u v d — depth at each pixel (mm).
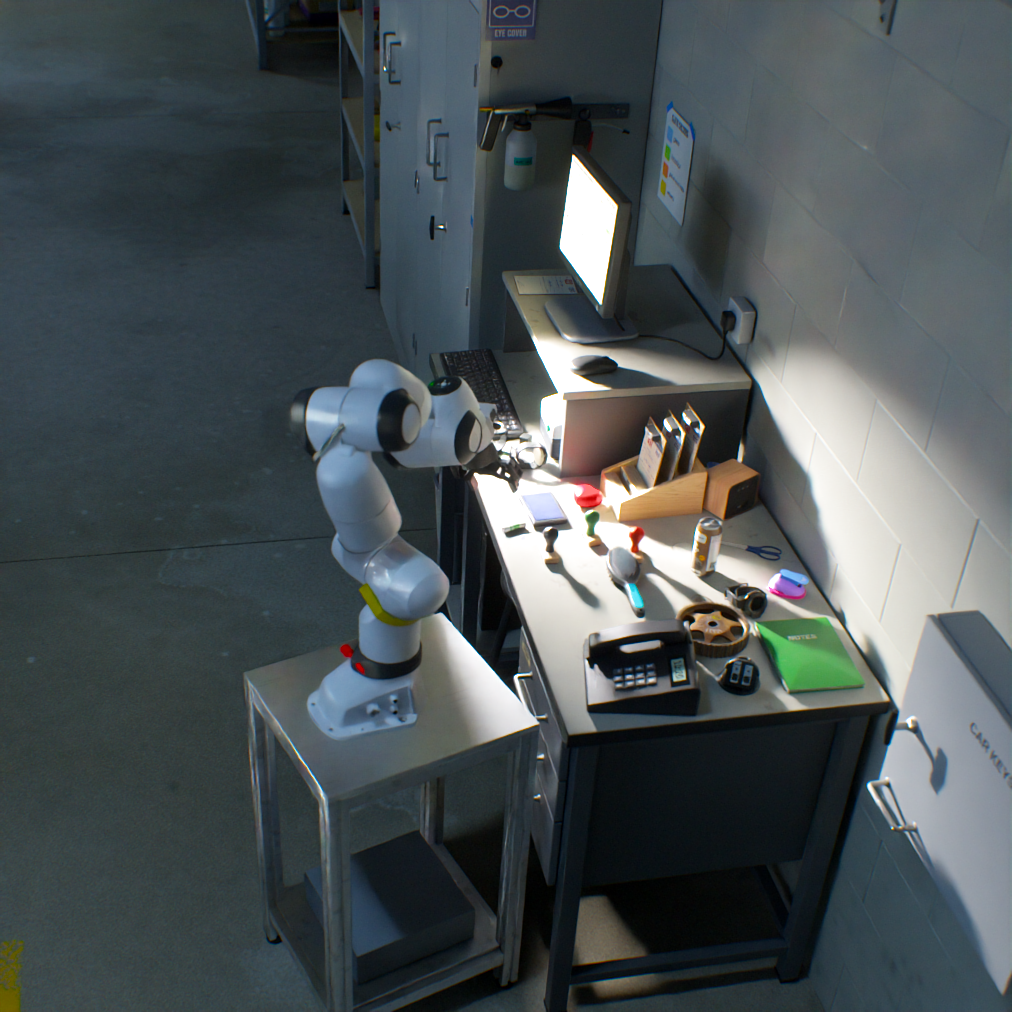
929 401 2502
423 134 4619
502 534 3127
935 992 2668
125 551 4522
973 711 2253
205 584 4398
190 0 9789
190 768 3744
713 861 3012
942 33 2356
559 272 3709
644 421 3275
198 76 8447
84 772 3717
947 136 2368
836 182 2788
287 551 4557
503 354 3819
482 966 3113
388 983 3040
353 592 4394
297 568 4484
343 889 2725
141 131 7646
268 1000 3164
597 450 3297
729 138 3312
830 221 2828
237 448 5054
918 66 2443
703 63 3433
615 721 2645
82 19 9315
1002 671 2262
